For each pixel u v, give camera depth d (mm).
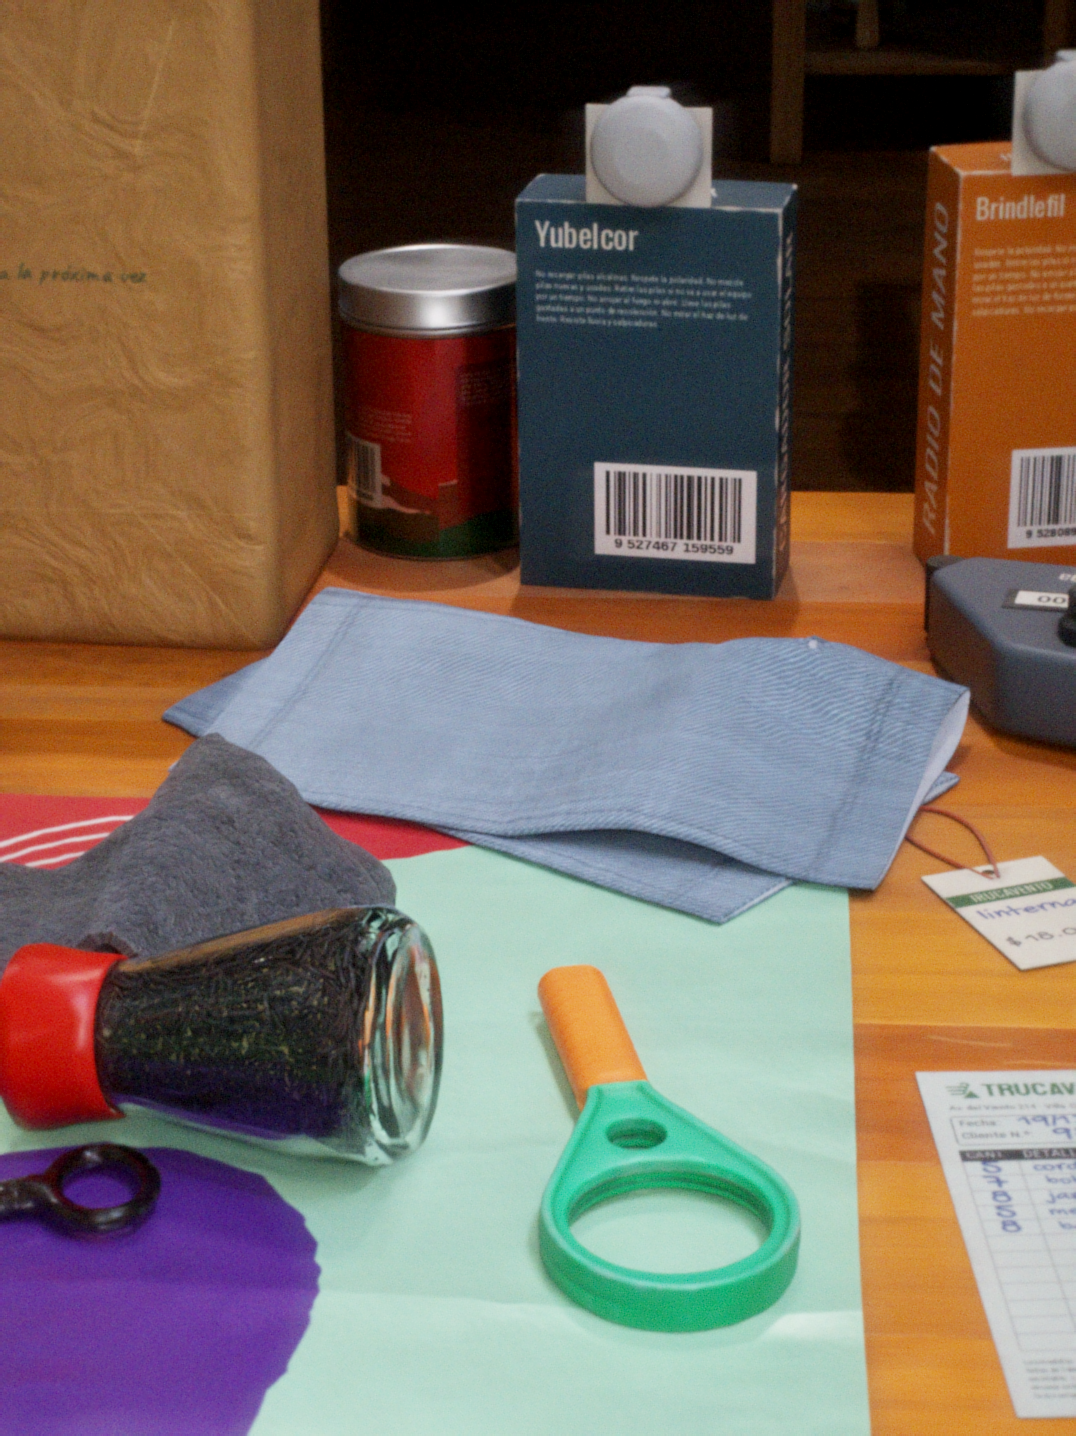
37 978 743
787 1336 679
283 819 831
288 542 1085
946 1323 686
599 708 988
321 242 1112
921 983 835
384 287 1116
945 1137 759
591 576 1119
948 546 1110
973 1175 743
